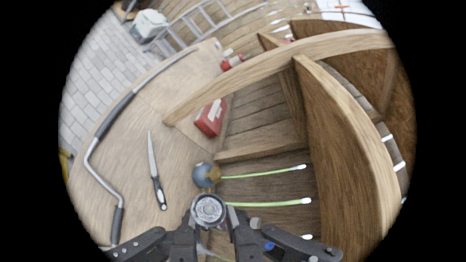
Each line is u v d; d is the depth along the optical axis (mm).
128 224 149
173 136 385
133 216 174
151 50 1065
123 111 230
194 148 462
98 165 138
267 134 558
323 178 189
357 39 92
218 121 567
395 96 117
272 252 52
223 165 588
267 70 200
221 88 243
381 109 192
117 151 197
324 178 179
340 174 91
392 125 159
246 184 457
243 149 488
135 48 834
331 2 486
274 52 176
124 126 229
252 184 443
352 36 94
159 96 360
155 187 258
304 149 409
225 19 1058
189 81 525
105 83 552
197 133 500
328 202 147
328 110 98
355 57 260
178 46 1355
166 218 257
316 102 136
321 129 149
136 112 271
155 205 247
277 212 325
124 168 204
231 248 301
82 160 97
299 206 299
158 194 256
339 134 83
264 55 190
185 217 75
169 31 879
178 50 1411
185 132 441
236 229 63
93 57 352
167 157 342
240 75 215
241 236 55
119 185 176
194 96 264
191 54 578
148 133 283
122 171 197
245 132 650
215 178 395
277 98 674
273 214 327
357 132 52
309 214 264
